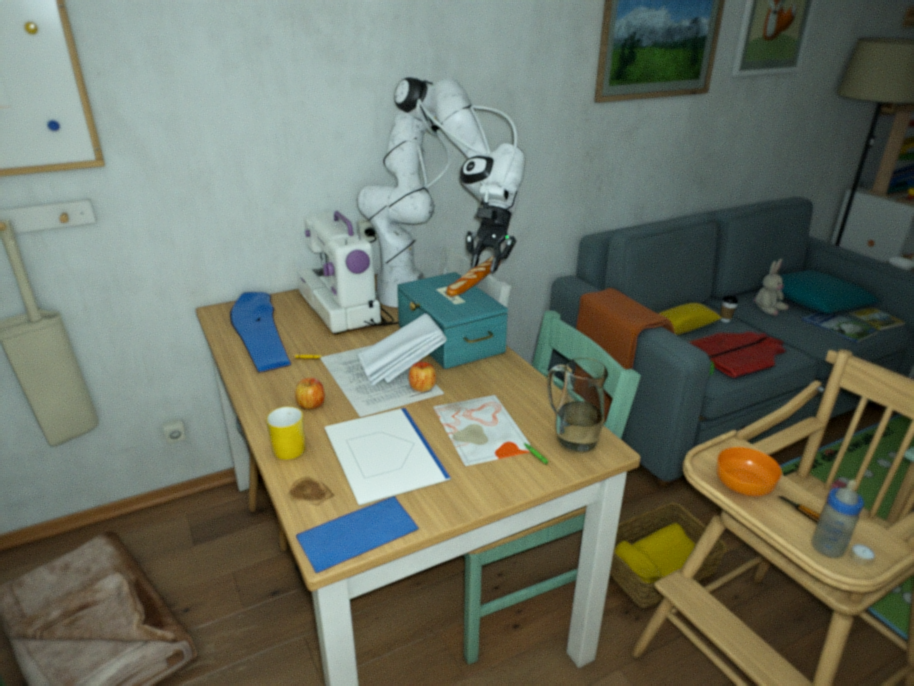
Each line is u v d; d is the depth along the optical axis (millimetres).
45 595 1936
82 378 2088
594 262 2804
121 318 2127
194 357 2300
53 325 1958
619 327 2480
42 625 1825
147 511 2434
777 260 3143
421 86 1964
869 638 1992
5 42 1683
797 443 2829
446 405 1721
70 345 2028
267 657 1918
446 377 1847
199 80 1936
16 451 2155
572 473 1494
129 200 1988
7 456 2148
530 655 1931
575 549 2292
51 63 1746
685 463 1517
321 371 1868
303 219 2267
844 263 3119
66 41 1737
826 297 2894
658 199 3009
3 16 1659
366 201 2108
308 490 1435
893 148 3387
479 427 1638
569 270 2943
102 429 2258
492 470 1500
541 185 2671
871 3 3102
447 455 1546
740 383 2463
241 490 2531
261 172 2133
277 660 1909
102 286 2058
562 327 1905
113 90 1848
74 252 1979
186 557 2244
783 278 3068
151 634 1810
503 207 1740
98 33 1775
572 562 2240
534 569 2212
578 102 2582
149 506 2449
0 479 2170
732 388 2440
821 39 3051
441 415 1681
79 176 1900
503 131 2482
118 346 2161
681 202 3086
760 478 1479
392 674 1875
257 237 2220
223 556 2249
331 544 1292
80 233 1965
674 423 2378
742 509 1381
